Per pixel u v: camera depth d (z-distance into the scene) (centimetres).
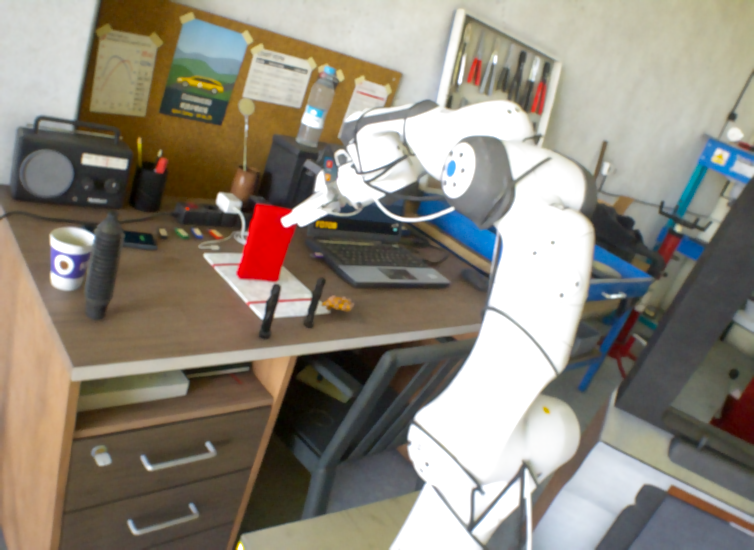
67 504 96.6
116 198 135.7
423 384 206.1
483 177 67.9
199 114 163.6
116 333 93.5
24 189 122.8
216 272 126.1
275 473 183.7
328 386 158.5
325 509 133.2
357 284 143.8
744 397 193.9
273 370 118.4
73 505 97.6
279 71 172.6
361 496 187.6
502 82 233.4
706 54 346.7
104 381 99.1
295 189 165.7
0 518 131.8
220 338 103.4
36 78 121.9
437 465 65.2
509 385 66.6
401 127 93.4
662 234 428.3
